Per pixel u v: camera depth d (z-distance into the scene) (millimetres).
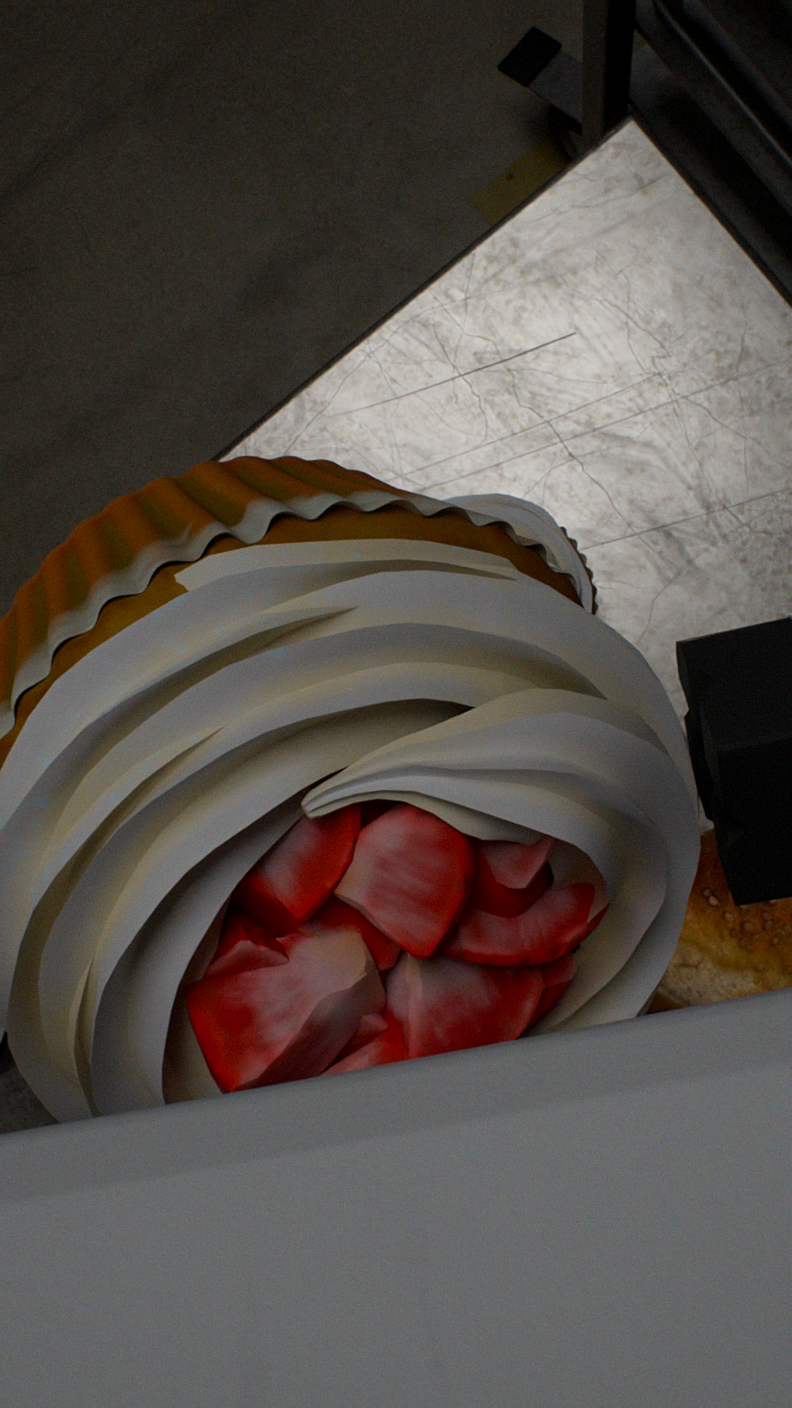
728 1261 76
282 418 493
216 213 1400
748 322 476
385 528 128
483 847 122
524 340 484
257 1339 78
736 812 123
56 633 125
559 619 126
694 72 984
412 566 125
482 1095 87
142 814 114
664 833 129
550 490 482
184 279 1403
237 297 1397
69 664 122
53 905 122
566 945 128
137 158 1410
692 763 140
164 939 120
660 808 126
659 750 121
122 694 119
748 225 1100
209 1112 91
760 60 857
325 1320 78
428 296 488
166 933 120
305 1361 77
